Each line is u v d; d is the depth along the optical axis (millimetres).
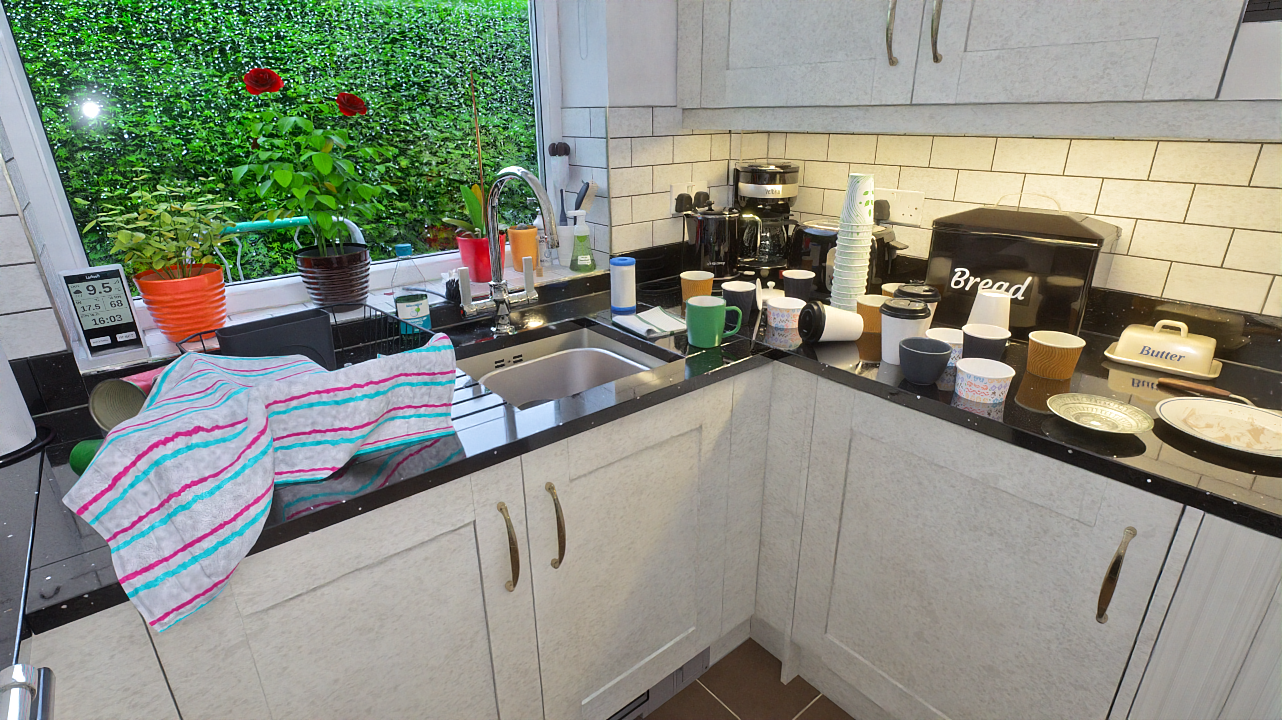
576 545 1175
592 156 1733
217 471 757
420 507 934
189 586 721
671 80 1749
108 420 973
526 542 1085
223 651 810
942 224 1413
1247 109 919
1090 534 982
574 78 1728
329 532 856
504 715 1169
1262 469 879
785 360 1336
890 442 1213
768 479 1496
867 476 1283
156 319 1220
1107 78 1018
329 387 878
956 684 1237
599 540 1211
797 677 1651
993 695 1180
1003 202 1504
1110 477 914
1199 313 1265
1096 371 1209
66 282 1106
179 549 720
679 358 1319
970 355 1166
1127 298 1351
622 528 1244
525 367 1435
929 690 1290
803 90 1449
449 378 1028
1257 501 808
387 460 927
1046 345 1163
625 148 1703
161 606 709
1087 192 1370
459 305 1513
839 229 1470
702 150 1881
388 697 1002
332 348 1170
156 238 1213
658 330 1439
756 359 1313
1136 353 1227
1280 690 845
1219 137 949
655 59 1697
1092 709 1037
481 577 1050
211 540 727
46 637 686
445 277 1579
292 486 864
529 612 1136
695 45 1665
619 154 1696
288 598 853
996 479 1069
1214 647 885
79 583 689
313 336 1136
